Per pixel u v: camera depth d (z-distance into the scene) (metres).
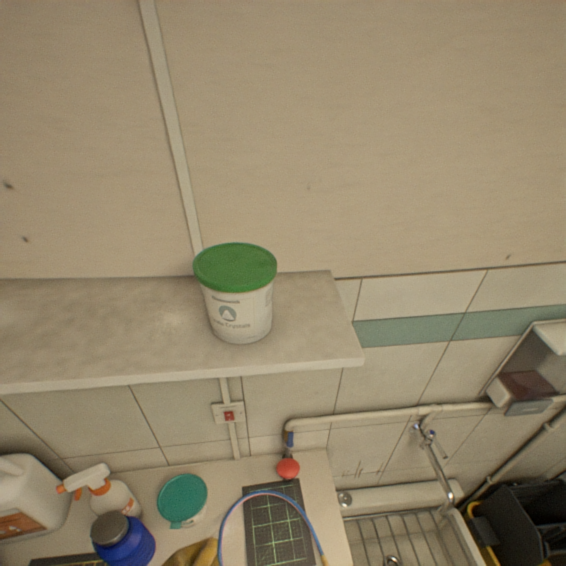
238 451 1.028
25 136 0.442
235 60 0.414
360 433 1.072
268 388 0.842
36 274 0.566
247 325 0.458
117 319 0.510
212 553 0.865
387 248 0.613
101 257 0.557
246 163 0.487
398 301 0.696
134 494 0.993
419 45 0.430
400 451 1.200
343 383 0.870
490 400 1.005
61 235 0.527
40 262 0.553
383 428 1.068
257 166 0.491
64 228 0.520
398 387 0.916
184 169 0.472
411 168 0.524
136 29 0.390
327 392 0.888
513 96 0.483
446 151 0.515
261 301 0.441
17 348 0.463
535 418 1.145
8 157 0.456
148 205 0.510
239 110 0.445
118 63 0.406
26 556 0.889
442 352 0.834
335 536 0.932
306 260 0.607
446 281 0.676
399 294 0.683
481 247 0.642
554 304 0.768
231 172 0.492
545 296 0.746
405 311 0.718
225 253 0.455
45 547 0.902
